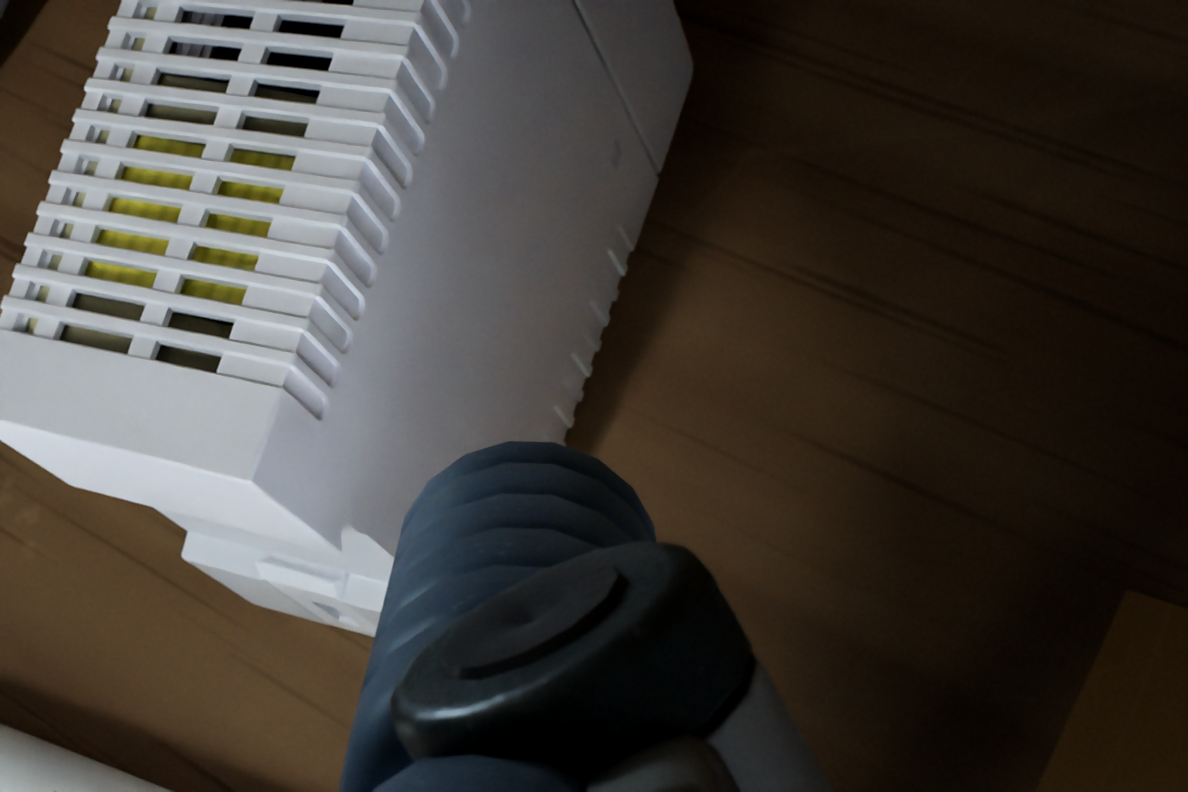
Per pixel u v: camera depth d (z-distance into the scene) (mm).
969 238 268
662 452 280
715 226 286
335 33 228
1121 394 253
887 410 267
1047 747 246
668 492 278
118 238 229
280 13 224
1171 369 251
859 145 279
